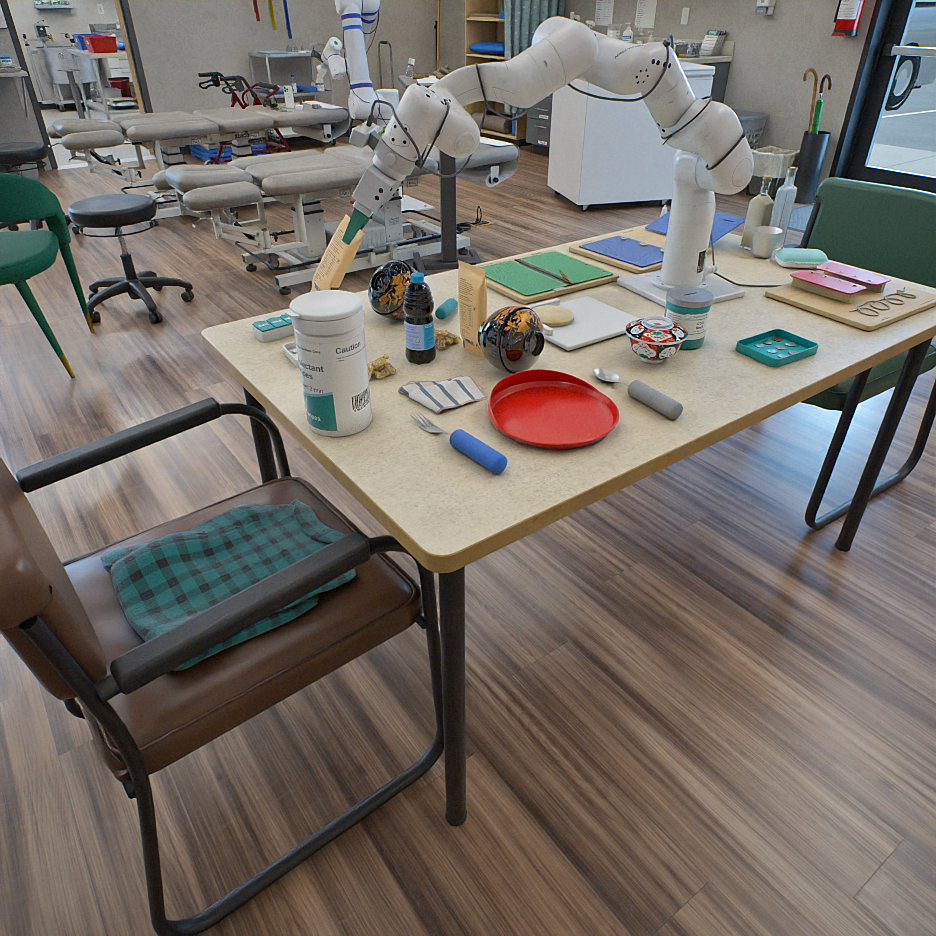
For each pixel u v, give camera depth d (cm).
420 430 113.1
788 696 159.4
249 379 128.4
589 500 100.8
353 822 133.8
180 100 680.3
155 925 110.8
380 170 124.2
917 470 234.8
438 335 142.1
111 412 268.9
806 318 151.7
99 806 138.2
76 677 81.7
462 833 133.6
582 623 178.1
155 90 664.6
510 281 166.6
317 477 232.3
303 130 545.1
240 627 93.2
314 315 100.1
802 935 119.0
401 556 199.5
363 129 121.6
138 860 129.6
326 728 152.8
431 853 130.5
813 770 144.2
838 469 235.4
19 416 266.6
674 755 147.1
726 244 196.7
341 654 114.9
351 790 140.9
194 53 669.6
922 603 183.6
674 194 153.6
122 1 620.7
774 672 165.1
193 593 117.5
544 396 121.3
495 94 129.1
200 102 691.2
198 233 470.9
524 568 195.2
